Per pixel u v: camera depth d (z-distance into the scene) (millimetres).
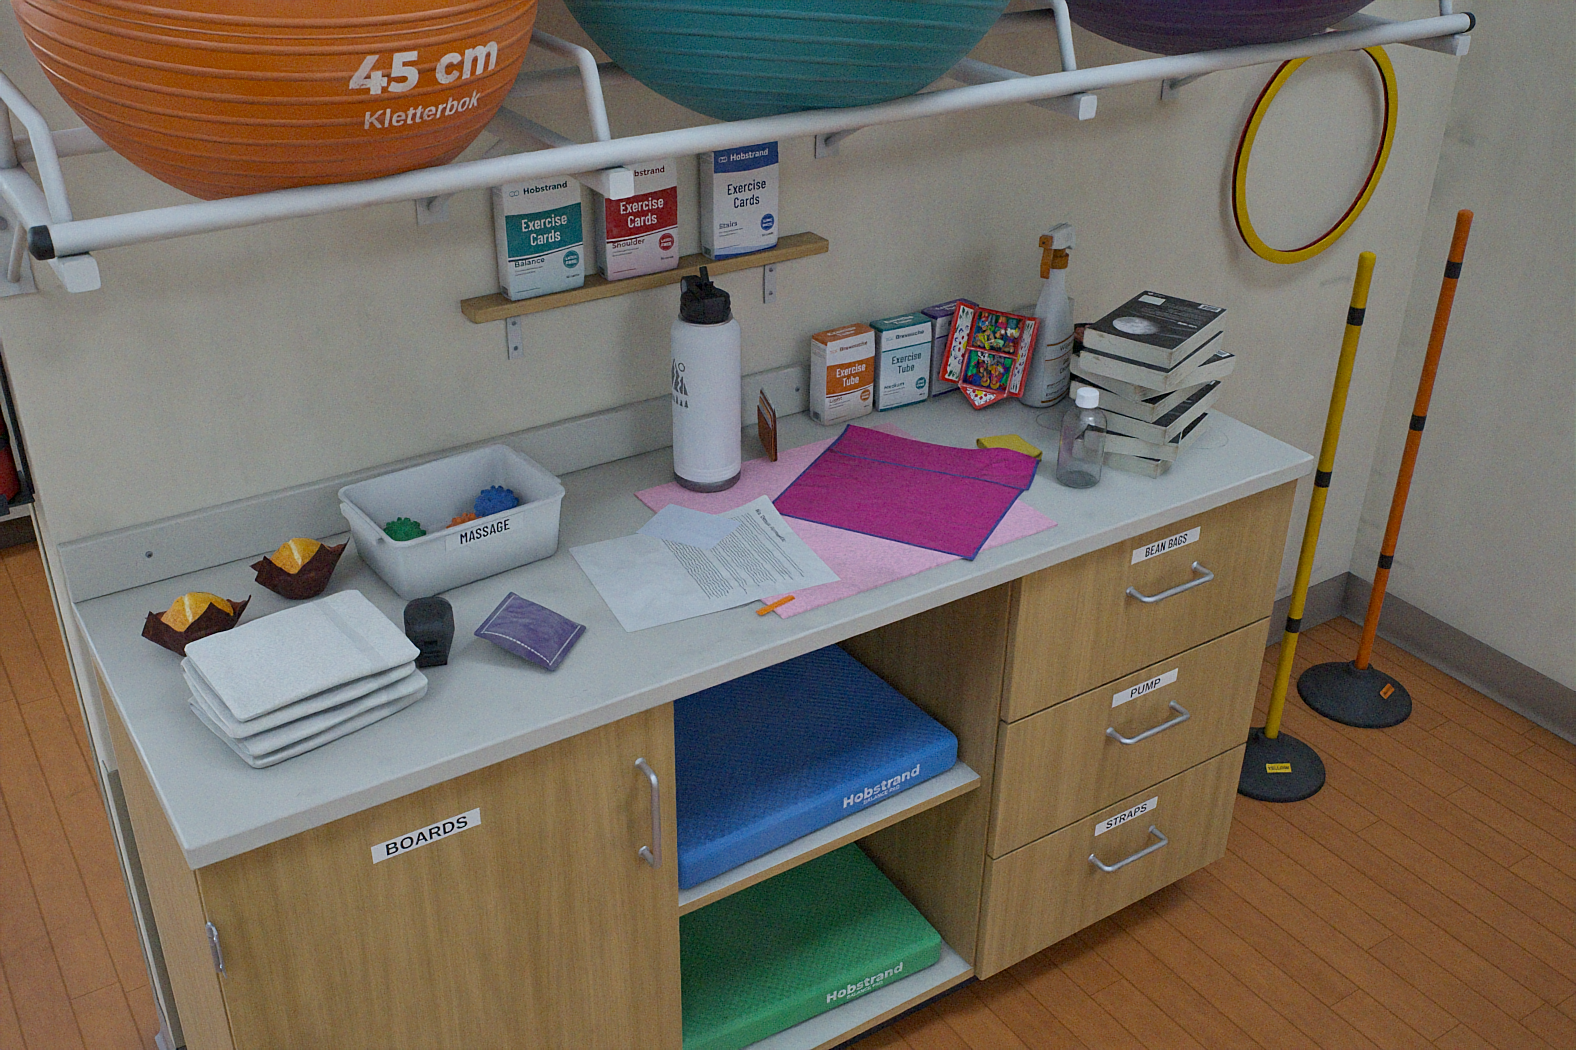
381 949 1650
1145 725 2286
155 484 1840
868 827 2088
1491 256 2938
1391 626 3360
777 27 1426
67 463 1772
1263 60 1861
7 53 1567
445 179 1350
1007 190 2397
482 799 1641
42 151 1199
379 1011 1685
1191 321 2151
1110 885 2419
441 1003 1731
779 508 2044
